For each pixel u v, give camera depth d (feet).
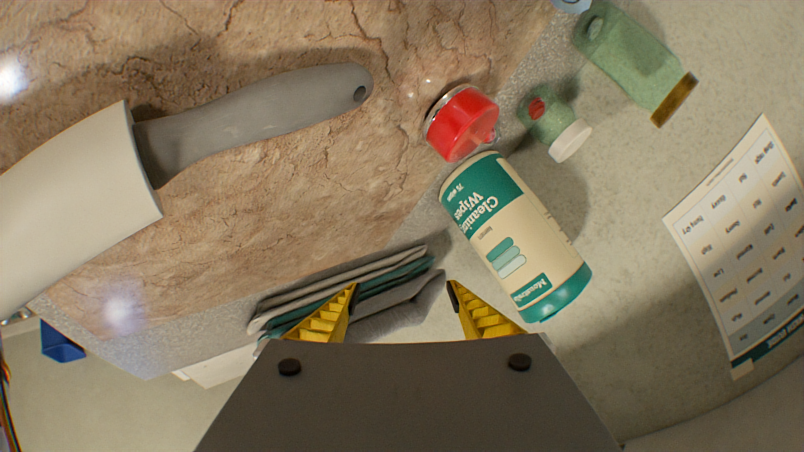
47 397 2.339
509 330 0.373
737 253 0.630
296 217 0.822
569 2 0.497
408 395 0.196
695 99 0.677
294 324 1.197
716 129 0.636
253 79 0.412
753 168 0.522
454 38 0.560
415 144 0.847
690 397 0.790
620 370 1.133
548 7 0.584
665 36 0.684
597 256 1.189
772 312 0.456
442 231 1.921
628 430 1.072
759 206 0.521
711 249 0.736
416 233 1.591
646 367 1.014
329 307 0.474
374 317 1.372
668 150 0.836
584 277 0.939
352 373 0.223
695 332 0.807
